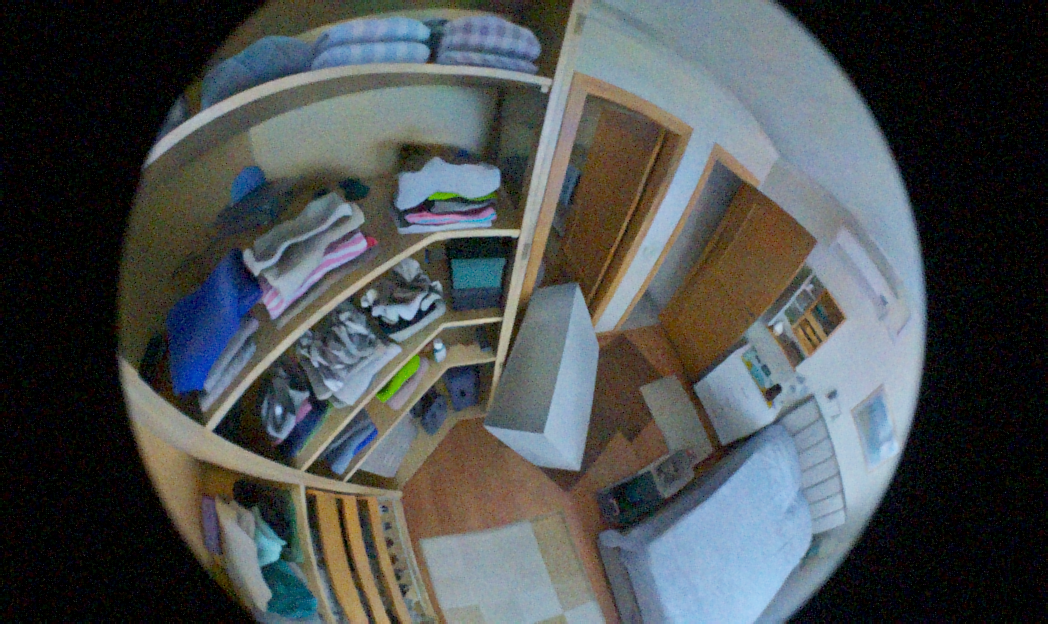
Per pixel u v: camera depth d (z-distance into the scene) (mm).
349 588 304
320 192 679
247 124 235
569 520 1370
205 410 159
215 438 160
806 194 975
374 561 592
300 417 459
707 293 2183
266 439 427
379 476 1283
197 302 213
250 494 259
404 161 851
